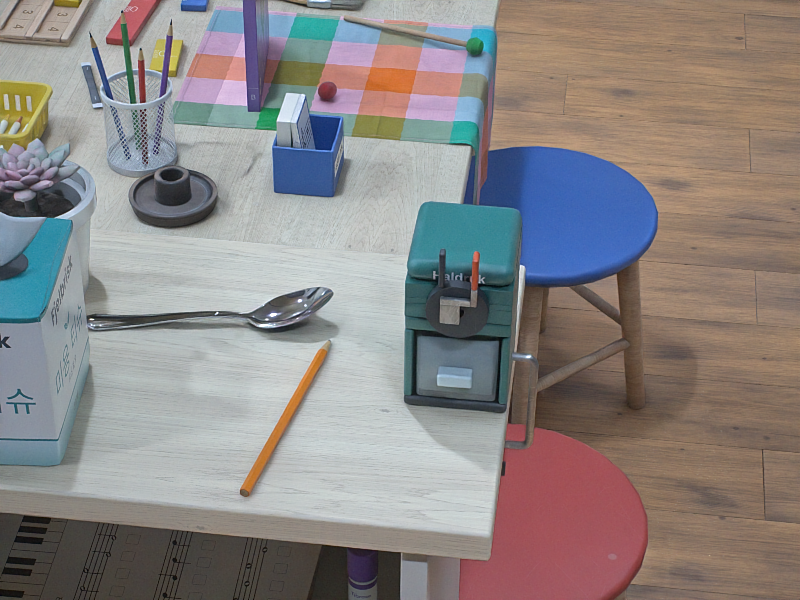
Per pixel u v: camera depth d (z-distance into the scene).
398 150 2.177
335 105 2.256
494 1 2.480
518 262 1.255
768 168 3.189
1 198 1.365
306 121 2.099
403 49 2.368
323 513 1.190
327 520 1.187
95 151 2.168
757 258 2.974
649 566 2.414
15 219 1.173
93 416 1.265
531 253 2.409
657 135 3.272
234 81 2.300
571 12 3.637
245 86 2.291
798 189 3.137
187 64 2.335
